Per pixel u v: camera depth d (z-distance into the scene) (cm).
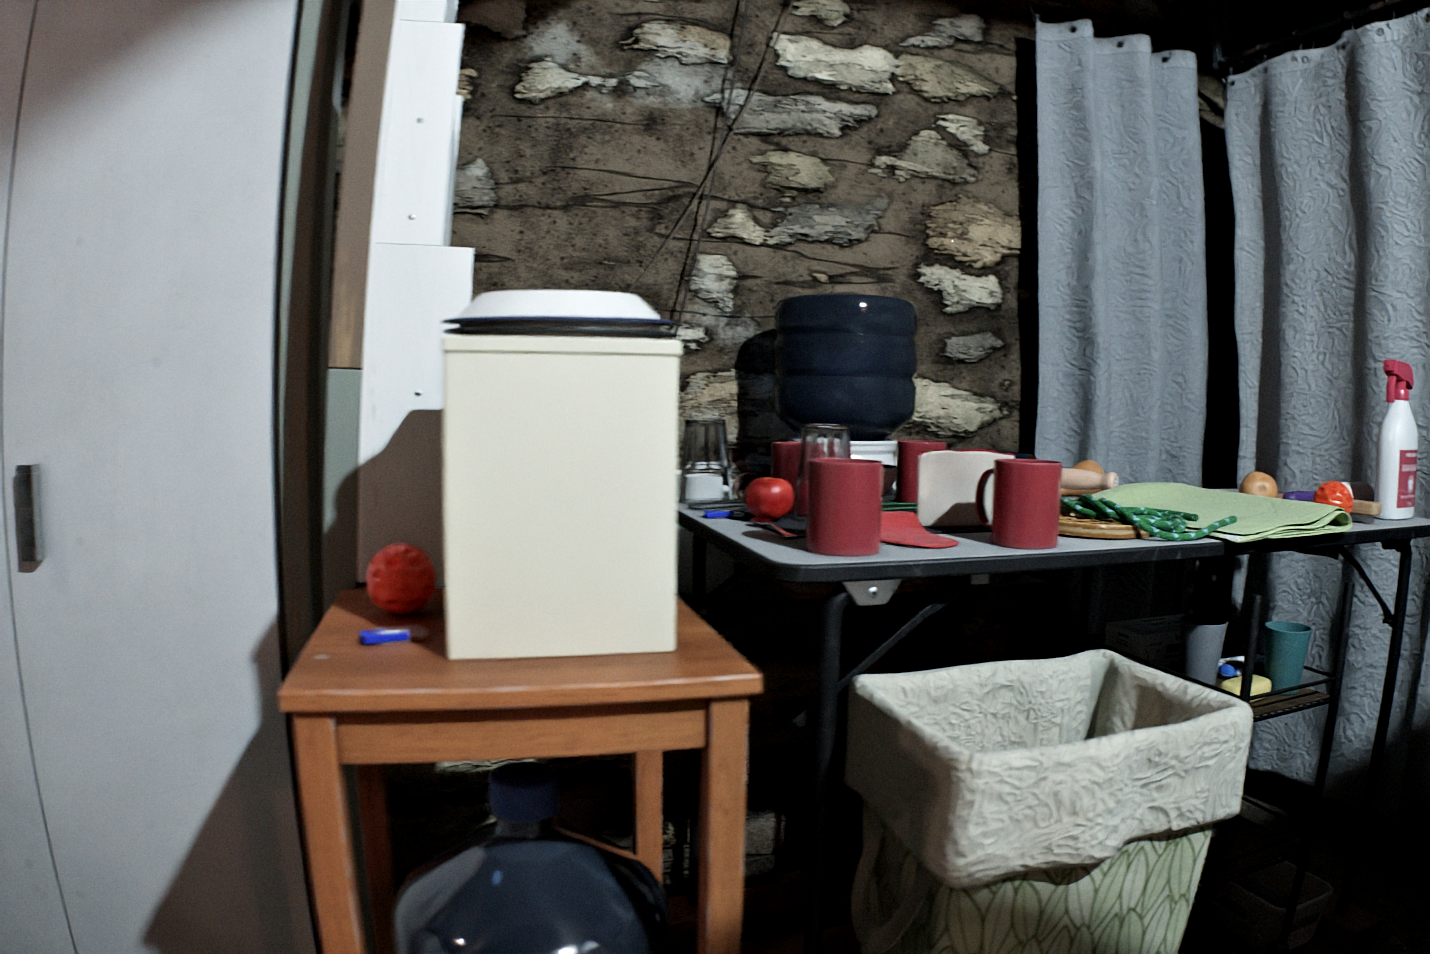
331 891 60.3
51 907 98.8
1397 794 147.2
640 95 176.6
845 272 190.7
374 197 91.8
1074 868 77.0
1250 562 196.2
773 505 117.6
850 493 94.3
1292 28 218.2
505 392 67.6
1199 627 124.9
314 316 107.5
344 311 92.1
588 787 154.3
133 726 101.5
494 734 63.5
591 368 69.1
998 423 203.5
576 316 71.6
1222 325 220.1
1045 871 75.8
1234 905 139.9
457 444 66.9
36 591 97.0
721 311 183.8
